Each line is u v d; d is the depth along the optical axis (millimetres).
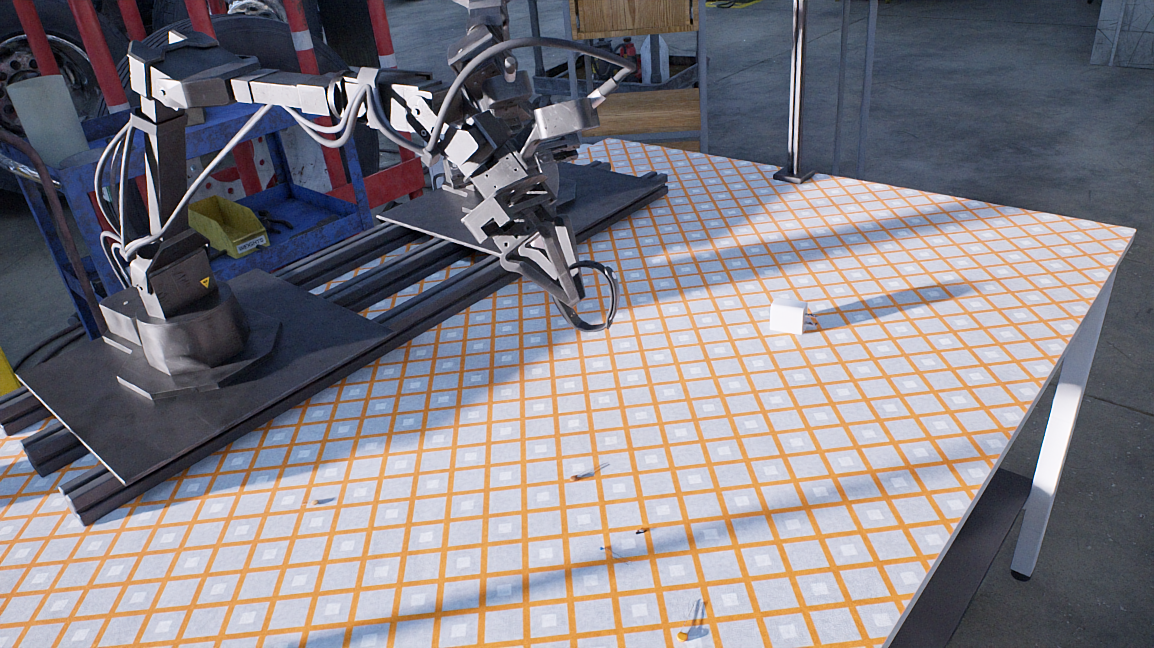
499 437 954
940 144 3801
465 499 866
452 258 1377
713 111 4612
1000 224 1306
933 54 5250
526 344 1130
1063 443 1429
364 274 1287
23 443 969
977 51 5215
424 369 1100
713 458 883
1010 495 1509
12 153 1965
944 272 1188
